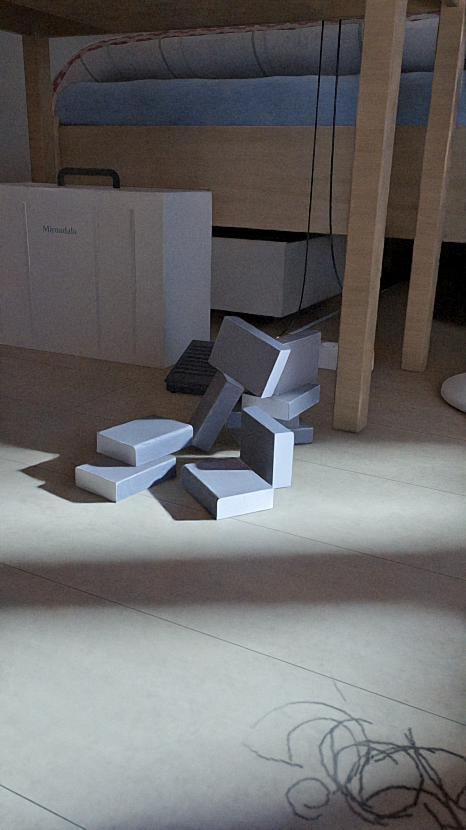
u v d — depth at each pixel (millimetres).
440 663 562
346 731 492
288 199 1495
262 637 587
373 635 593
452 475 909
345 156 1416
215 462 863
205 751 472
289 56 1558
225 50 1605
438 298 2167
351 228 959
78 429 1030
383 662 561
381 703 518
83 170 1397
